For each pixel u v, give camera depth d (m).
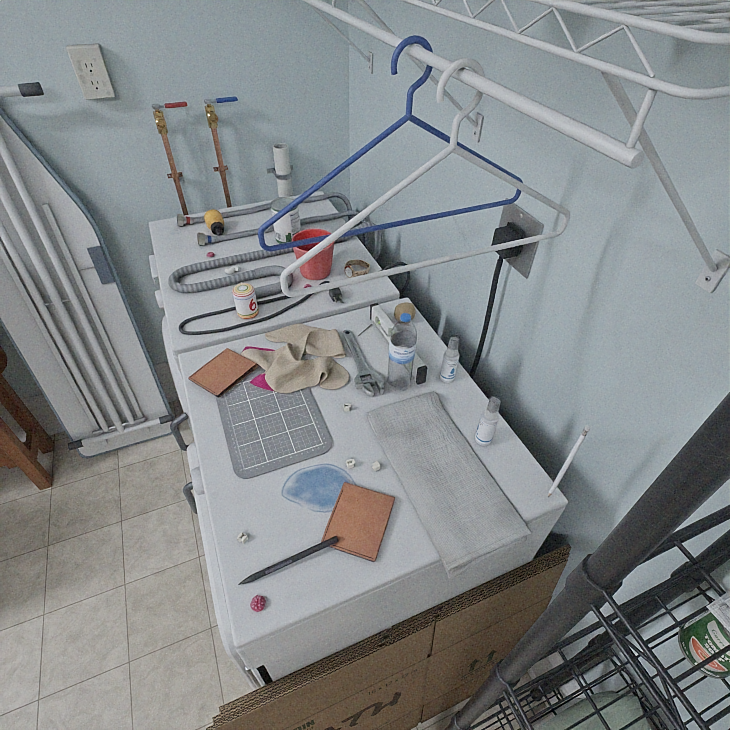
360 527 0.721
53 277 1.406
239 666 0.867
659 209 0.632
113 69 1.223
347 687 0.863
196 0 1.197
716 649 0.555
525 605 0.999
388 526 0.735
